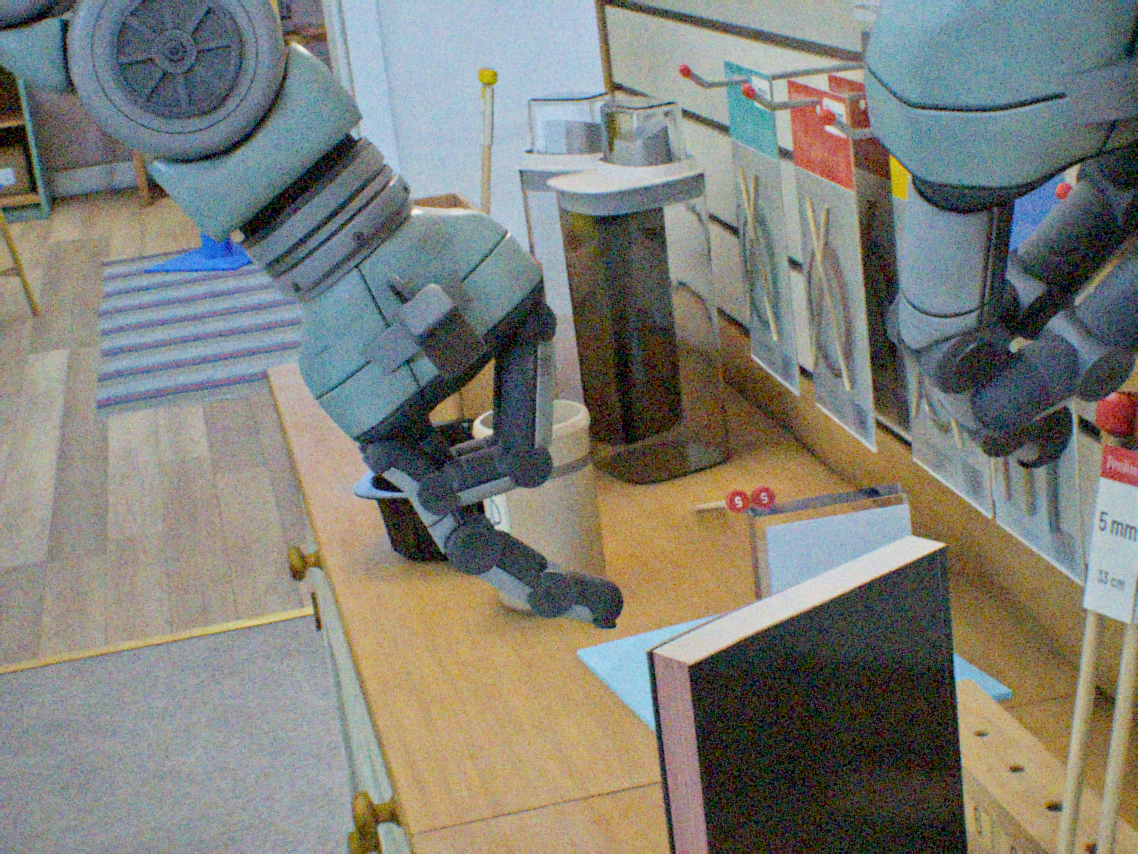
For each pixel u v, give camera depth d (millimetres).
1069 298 473
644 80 1969
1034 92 380
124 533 4466
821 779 780
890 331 457
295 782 3150
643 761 1130
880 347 1246
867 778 798
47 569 4287
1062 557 957
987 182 396
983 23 374
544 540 1338
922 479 1381
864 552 1274
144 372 5884
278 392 2019
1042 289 468
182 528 4449
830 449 1575
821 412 1582
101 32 660
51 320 6788
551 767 1137
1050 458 492
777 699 759
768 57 1564
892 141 403
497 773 1138
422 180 3621
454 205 2014
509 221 3674
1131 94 380
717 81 1323
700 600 1352
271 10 669
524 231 3685
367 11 3513
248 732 3354
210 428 5223
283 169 684
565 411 1379
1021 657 1204
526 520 1335
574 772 1127
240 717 3417
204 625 3858
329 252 697
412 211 717
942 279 429
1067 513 942
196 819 3068
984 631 1247
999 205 416
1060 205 471
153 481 4826
